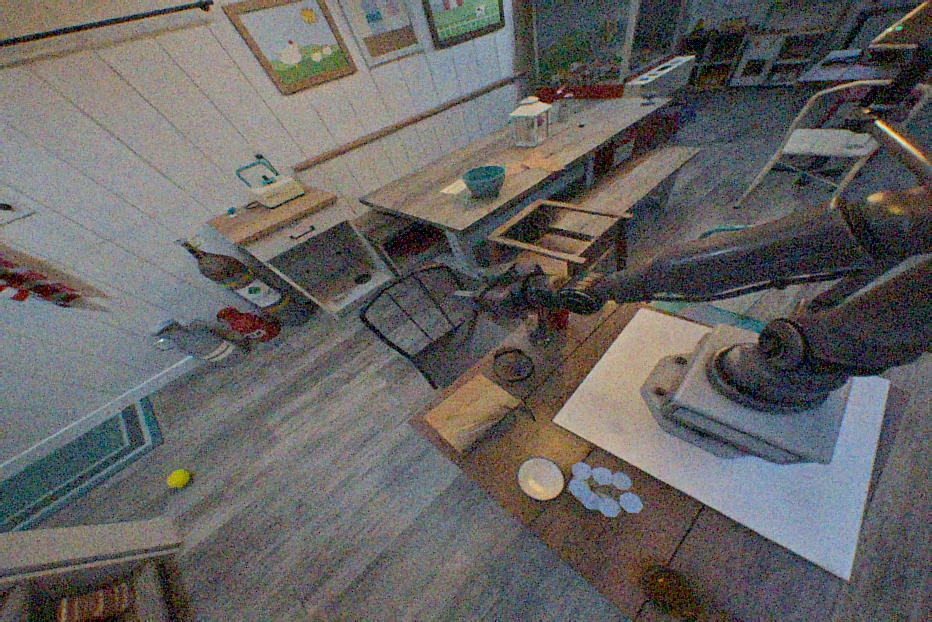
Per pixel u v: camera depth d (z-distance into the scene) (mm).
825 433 399
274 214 1457
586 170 2293
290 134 1605
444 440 658
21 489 1545
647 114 1733
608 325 786
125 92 1183
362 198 1643
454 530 1098
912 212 154
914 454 1011
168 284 1619
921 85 1248
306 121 1619
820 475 491
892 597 817
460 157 1797
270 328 1967
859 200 171
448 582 1003
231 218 1524
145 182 1354
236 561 1156
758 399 421
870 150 1512
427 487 1212
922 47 359
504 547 1039
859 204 169
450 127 2157
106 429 1716
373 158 1917
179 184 1430
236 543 1199
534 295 375
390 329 1859
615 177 1827
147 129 1272
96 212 1307
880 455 507
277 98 1490
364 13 1520
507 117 2446
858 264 178
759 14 3168
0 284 1169
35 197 1181
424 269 984
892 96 444
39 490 1522
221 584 1114
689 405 455
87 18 1045
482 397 707
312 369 1751
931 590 814
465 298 448
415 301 1995
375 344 1796
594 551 490
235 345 1872
